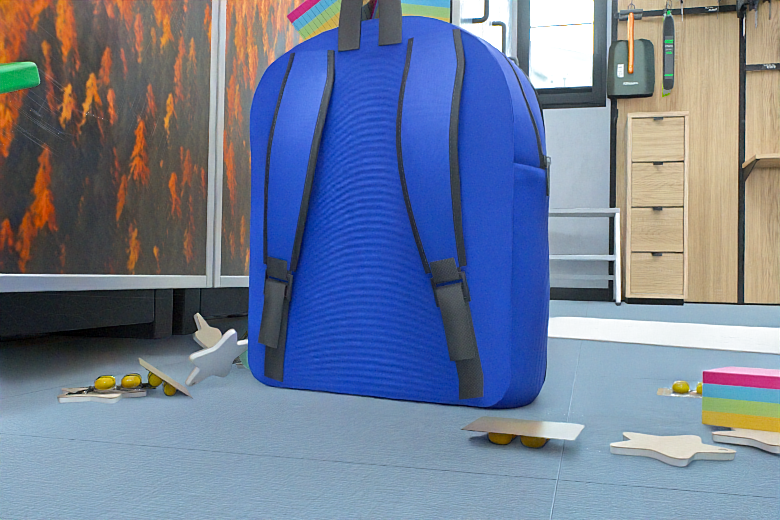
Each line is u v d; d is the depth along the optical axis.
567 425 0.547
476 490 0.420
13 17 0.592
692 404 0.724
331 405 0.684
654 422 0.629
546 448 0.526
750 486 0.437
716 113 3.844
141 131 0.761
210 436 0.546
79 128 0.669
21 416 0.608
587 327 1.784
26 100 0.606
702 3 3.875
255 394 0.738
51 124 0.634
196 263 0.869
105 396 0.679
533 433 0.516
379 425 0.596
